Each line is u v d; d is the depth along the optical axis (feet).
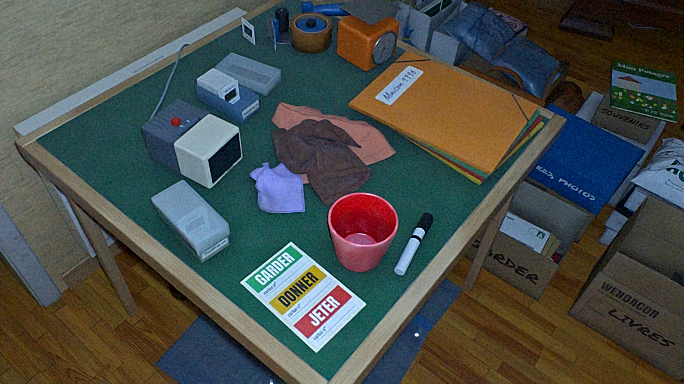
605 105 5.970
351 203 2.883
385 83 3.822
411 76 3.887
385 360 4.962
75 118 3.608
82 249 5.201
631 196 5.389
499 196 3.305
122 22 4.278
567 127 5.749
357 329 2.689
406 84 3.824
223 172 3.273
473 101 3.731
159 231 3.031
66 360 4.840
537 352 5.075
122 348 4.935
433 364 4.956
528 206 5.796
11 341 4.935
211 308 2.744
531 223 5.800
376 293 2.827
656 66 8.193
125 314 5.157
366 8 3.896
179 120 3.196
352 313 2.743
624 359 5.065
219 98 3.605
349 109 3.782
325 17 4.218
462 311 5.326
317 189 3.218
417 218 3.168
